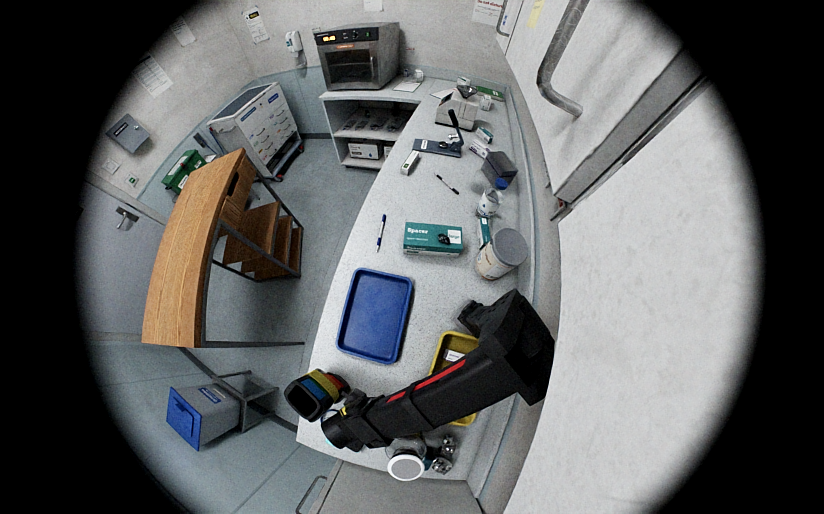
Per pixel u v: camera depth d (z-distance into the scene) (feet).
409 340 1.817
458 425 1.396
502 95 3.610
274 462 1.950
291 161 6.280
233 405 2.220
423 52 3.232
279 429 2.996
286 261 4.158
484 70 3.377
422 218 2.250
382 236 2.146
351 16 2.320
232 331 4.090
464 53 3.061
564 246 0.335
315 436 1.370
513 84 3.316
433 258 2.101
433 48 3.084
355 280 1.927
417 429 0.569
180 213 1.799
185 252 1.601
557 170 0.383
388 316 1.872
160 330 1.197
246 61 2.970
